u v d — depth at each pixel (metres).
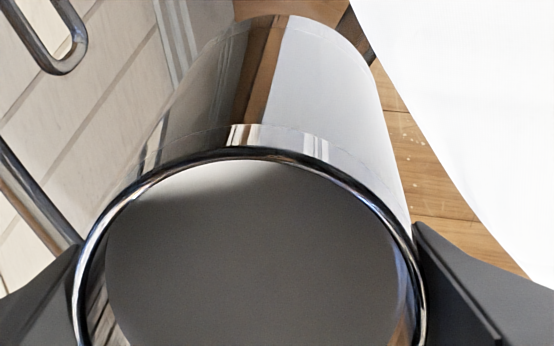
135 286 0.234
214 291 0.234
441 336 0.210
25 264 1.215
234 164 0.226
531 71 0.579
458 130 0.616
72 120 1.274
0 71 1.139
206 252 0.231
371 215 0.227
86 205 1.320
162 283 0.234
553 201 0.625
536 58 0.574
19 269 1.206
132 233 0.231
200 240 0.231
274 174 0.226
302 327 0.235
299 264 0.231
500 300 0.186
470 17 0.571
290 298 0.233
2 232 1.171
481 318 0.180
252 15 1.590
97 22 1.300
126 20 1.360
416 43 0.591
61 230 1.275
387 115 1.621
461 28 0.577
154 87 1.442
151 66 1.429
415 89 0.610
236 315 0.235
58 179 1.259
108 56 1.331
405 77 0.607
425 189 1.683
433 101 0.610
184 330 0.236
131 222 0.230
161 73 1.455
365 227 0.228
